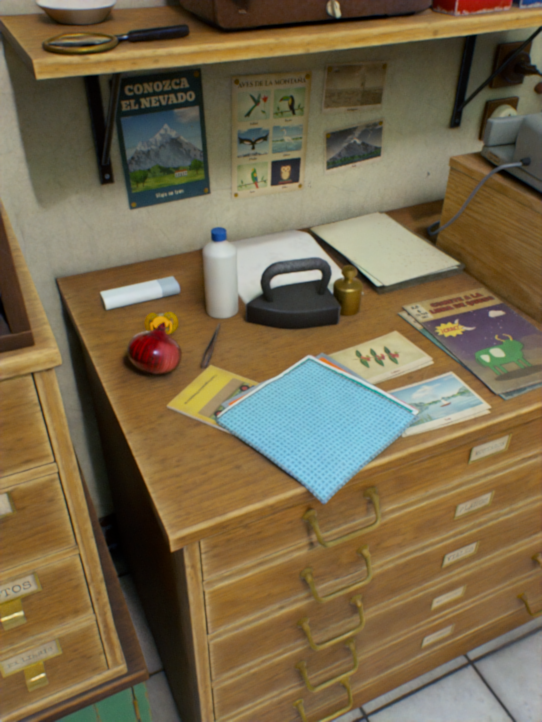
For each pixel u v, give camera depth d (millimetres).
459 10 1027
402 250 1327
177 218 1317
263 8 917
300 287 1175
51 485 750
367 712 1437
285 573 970
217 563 884
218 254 1088
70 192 1198
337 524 959
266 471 867
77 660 949
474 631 1409
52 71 805
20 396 668
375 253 1316
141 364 987
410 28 979
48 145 1138
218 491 838
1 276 599
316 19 958
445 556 1157
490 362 1052
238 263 1281
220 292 1127
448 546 1146
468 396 987
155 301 1205
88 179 1199
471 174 1213
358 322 1154
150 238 1316
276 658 1098
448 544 1142
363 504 959
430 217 1502
